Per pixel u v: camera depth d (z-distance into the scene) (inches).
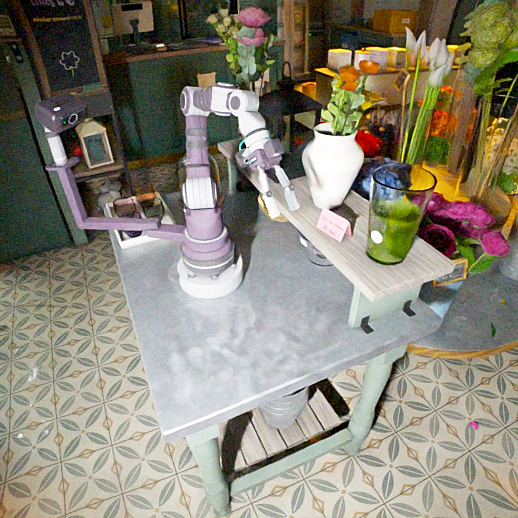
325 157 32.57
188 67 117.87
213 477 37.90
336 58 71.40
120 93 114.09
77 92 74.61
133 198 51.43
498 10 40.56
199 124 30.79
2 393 61.19
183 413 27.22
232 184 53.60
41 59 68.20
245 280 38.51
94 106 78.31
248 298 36.39
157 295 37.16
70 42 68.69
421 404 57.95
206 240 33.98
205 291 35.83
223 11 41.57
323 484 49.29
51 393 61.43
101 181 110.20
